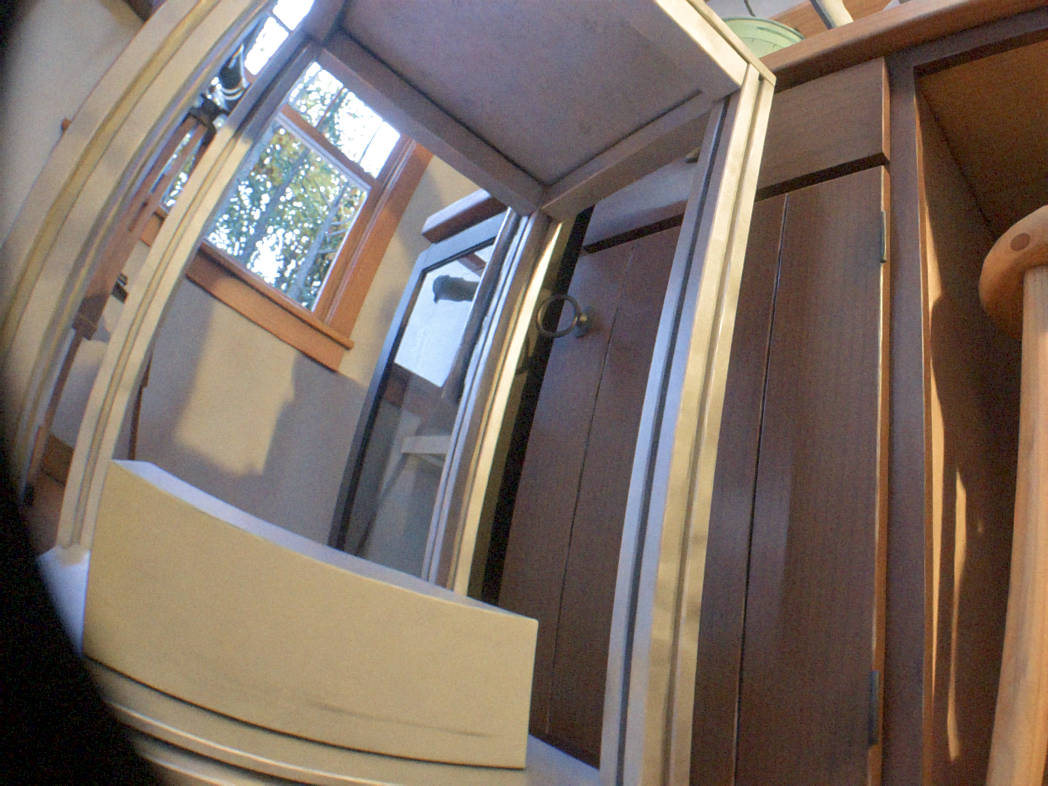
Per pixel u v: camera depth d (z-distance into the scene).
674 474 0.359
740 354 0.541
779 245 0.594
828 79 0.710
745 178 0.520
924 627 0.367
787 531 0.429
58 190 0.090
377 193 1.862
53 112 0.603
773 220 0.617
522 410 0.655
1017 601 0.386
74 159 0.098
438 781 0.177
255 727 0.127
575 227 0.807
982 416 0.671
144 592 0.108
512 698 0.259
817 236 0.578
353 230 1.743
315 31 0.460
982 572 0.551
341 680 0.181
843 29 0.729
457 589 0.471
